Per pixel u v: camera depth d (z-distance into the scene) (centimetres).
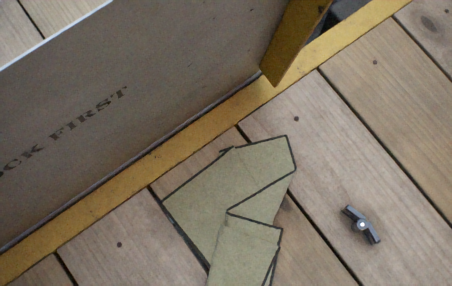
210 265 84.9
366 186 89.0
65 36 36.4
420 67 95.5
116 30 40.1
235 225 85.2
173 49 52.3
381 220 87.3
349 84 94.4
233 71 80.3
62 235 86.2
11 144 46.4
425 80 94.8
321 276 84.6
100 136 63.7
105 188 88.5
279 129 91.9
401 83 94.6
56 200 80.2
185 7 44.4
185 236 86.2
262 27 67.6
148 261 85.1
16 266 84.6
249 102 93.2
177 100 73.3
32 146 50.6
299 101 93.5
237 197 87.6
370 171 89.8
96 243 85.9
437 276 84.7
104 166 81.0
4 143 45.0
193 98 79.0
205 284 84.1
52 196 75.9
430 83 94.6
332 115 92.7
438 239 86.4
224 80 81.9
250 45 72.2
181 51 54.6
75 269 84.6
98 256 85.2
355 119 92.5
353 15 98.5
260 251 84.3
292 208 87.8
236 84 91.6
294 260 85.3
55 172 65.0
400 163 90.5
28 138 47.9
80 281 84.1
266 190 87.4
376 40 97.1
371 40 97.1
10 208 66.2
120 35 41.2
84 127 56.2
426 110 93.1
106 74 46.4
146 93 60.1
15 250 85.4
